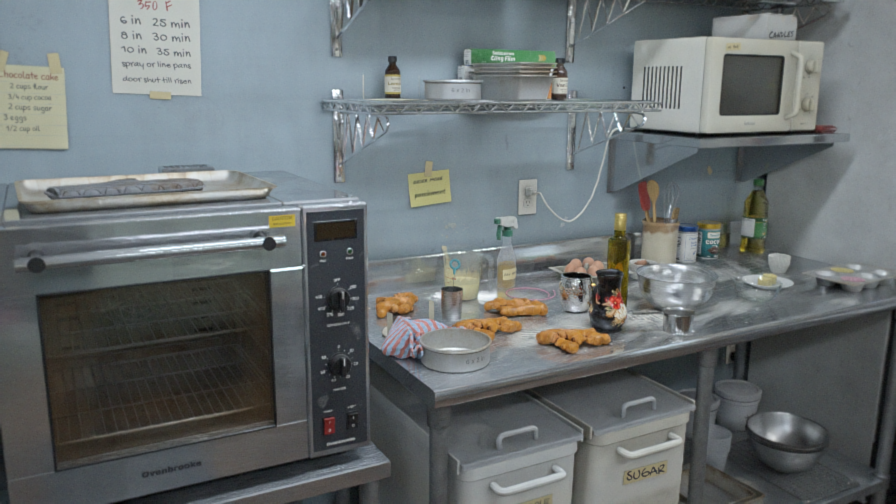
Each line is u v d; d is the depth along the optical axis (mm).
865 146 2636
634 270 2455
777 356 3040
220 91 1990
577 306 2077
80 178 1632
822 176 2791
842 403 2807
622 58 2596
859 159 2659
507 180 2468
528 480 1761
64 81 1814
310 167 2145
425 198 2333
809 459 2460
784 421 2676
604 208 2685
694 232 2683
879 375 2670
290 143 2105
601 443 1848
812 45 2428
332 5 2082
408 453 1924
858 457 2770
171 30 1903
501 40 2359
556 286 2371
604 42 2547
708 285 2047
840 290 2355
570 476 1826
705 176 2891
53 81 1803
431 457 1662
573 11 2459
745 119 2348
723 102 2302
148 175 1700
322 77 2112
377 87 2195
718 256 2807
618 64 2593
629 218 2749
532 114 2465
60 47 1798
